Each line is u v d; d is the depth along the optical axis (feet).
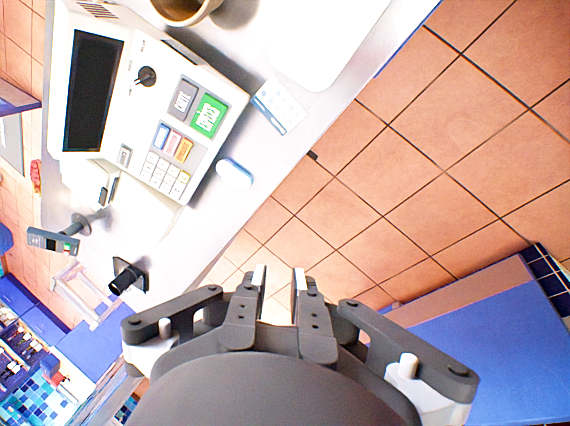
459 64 2.874
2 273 15.803
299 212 4.835
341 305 0.414
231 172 1.786
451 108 3.103
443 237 3.859
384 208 4.081
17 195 10.126
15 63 6.451
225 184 1.857
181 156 1.595
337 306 0.426
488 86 2.842
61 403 14.221
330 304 0.450
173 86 1.365
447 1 2.671
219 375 0.174
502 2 2.480
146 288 3.171
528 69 2.619
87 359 8.208
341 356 0.305
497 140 3.030
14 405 13.305
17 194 10.082
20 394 13.675
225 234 2.143
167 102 1.430
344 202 4.346
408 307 4.255
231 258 6.252
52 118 1.454
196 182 1.714
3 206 11.377
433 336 3.499
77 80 1.302
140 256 2.888
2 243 12.286
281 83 1.402
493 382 2.536
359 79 1.228
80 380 8.039
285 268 5.634
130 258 3.006
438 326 3.538
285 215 5.005
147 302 3.335
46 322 15.219
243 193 1.870
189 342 0.339
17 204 10.538
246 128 1.624
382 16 1.074
